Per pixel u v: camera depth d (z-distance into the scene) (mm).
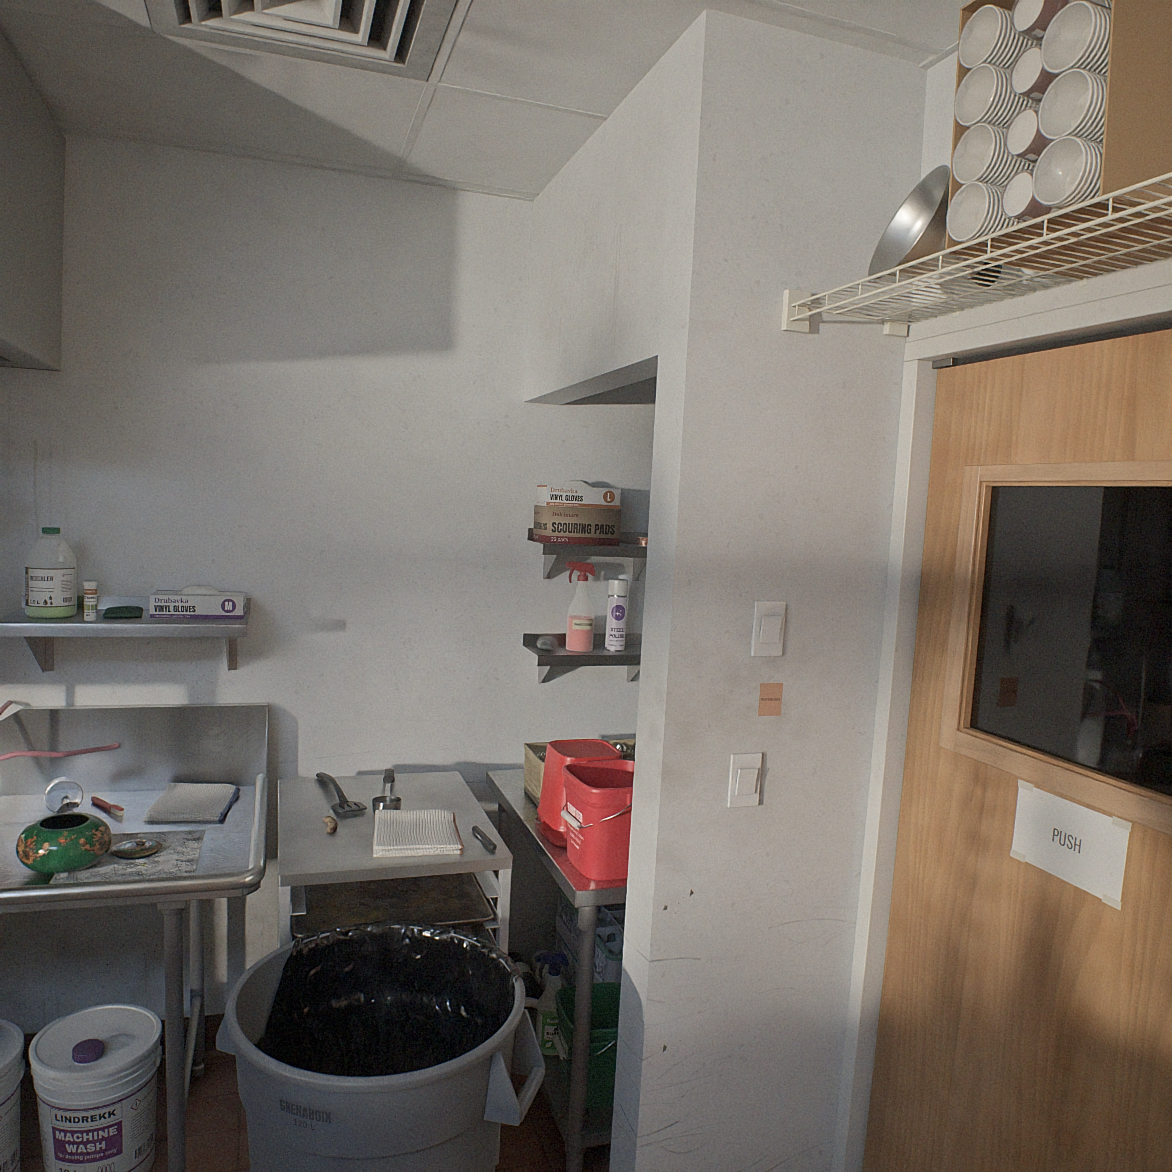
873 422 1865
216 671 2643
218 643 2637
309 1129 1445
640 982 1864
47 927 2560
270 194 2556
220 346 2556
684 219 1733
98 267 2432
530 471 2892
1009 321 1595
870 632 1916
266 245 2567
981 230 1278
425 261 2717
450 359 2773
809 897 1936
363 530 2741
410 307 2717
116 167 2420
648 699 1857
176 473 2553
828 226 1784
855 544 1881
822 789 1918
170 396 2527
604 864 2087
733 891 1871
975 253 1337
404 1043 1944
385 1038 1945
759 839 1879
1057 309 1494
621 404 2969
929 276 1375
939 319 1769
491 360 2814
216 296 2538
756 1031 1929
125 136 2393
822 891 1946
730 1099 1926
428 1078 1446
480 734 2928
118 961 2633
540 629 2958
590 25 1738
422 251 2711
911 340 1850
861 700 1927
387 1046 1946
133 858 2086
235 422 2590
